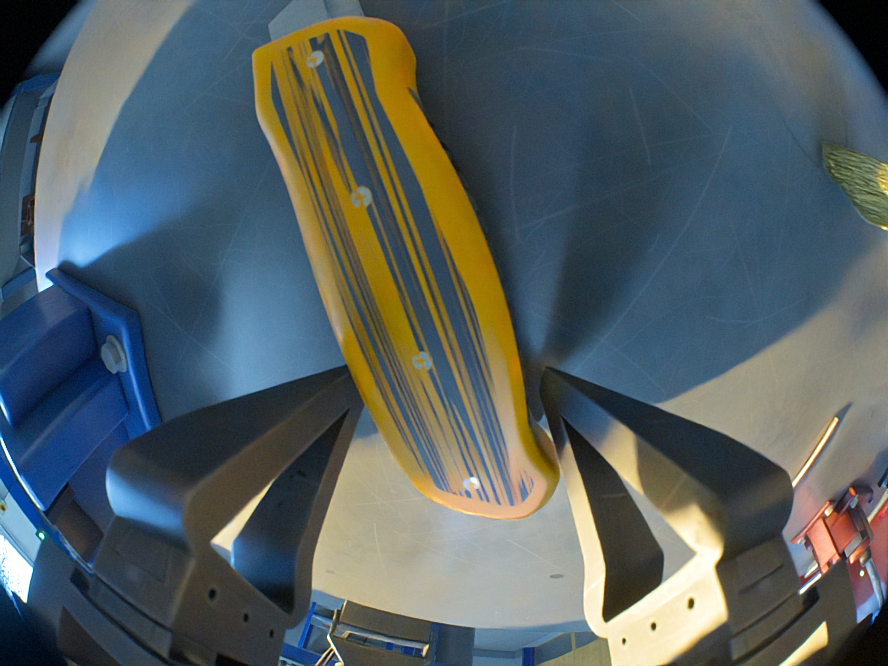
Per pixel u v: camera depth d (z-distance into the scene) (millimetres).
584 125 74
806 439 110
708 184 74
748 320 90
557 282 94
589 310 97
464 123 77
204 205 92
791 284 80
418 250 70
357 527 158
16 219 227
